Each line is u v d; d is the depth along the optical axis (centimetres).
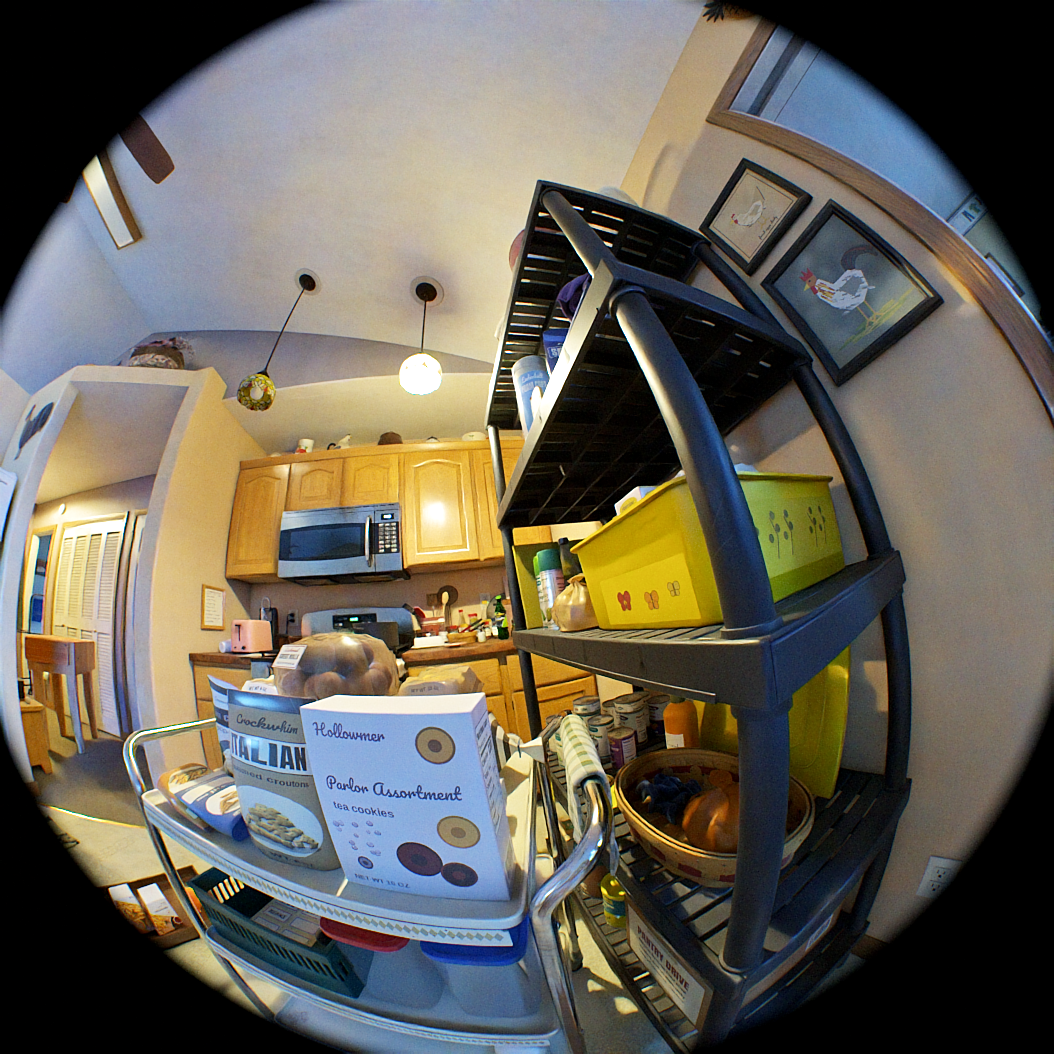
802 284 34.0
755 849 11.7
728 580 19.1
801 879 12.8
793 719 38.1
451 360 175.7
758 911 8.5
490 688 128.9
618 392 49.2
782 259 34.9
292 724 22.5
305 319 151.6
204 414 119.2
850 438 32.0
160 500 91.5
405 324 157.6
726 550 19.4
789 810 24.8
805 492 33.2
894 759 17.6
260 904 16.2
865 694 29.6
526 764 43.4
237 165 47.9
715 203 42.7
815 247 27.9
